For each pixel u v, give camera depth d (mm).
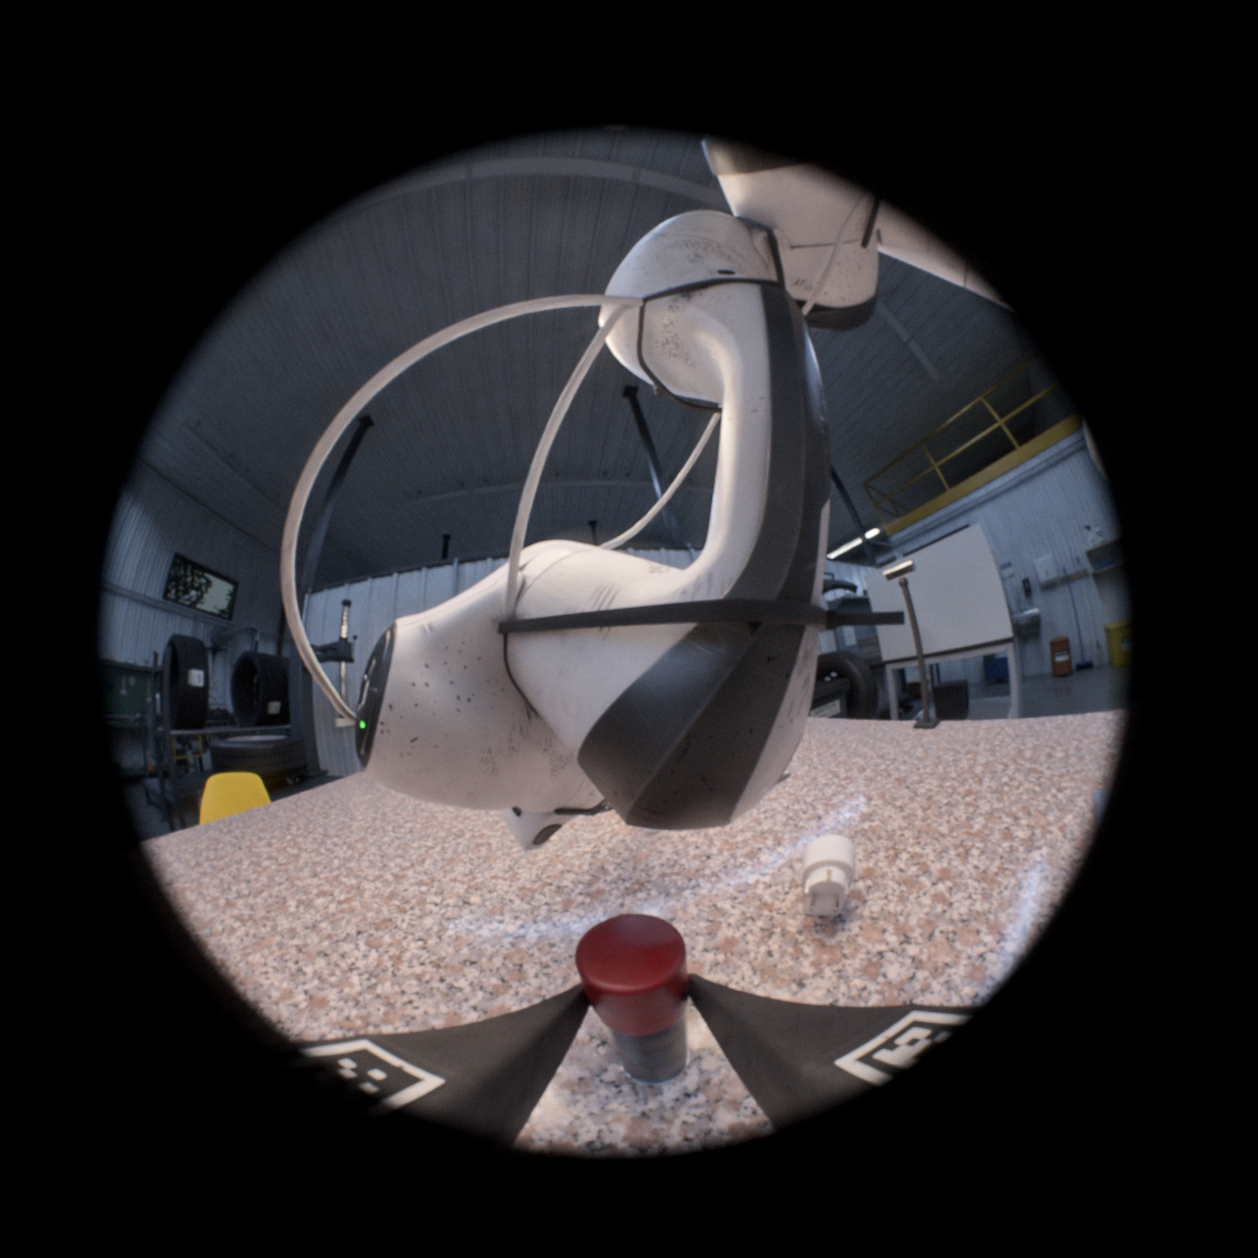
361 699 91
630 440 3341
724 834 317
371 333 870
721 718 54
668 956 55
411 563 5431
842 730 596
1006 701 734
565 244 670
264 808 228
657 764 56
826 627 63
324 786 466
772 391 50
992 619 610
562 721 88
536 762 126
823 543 64
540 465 87
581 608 89
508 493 4064
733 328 52
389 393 1635
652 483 4092
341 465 1626
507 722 115
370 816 371
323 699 1335
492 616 109
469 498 3949
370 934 104
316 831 247
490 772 104
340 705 78
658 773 56
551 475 3876
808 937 106
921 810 174
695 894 209
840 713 1267
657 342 84
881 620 54
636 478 4232
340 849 228
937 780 202
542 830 172
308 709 1077
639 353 91
